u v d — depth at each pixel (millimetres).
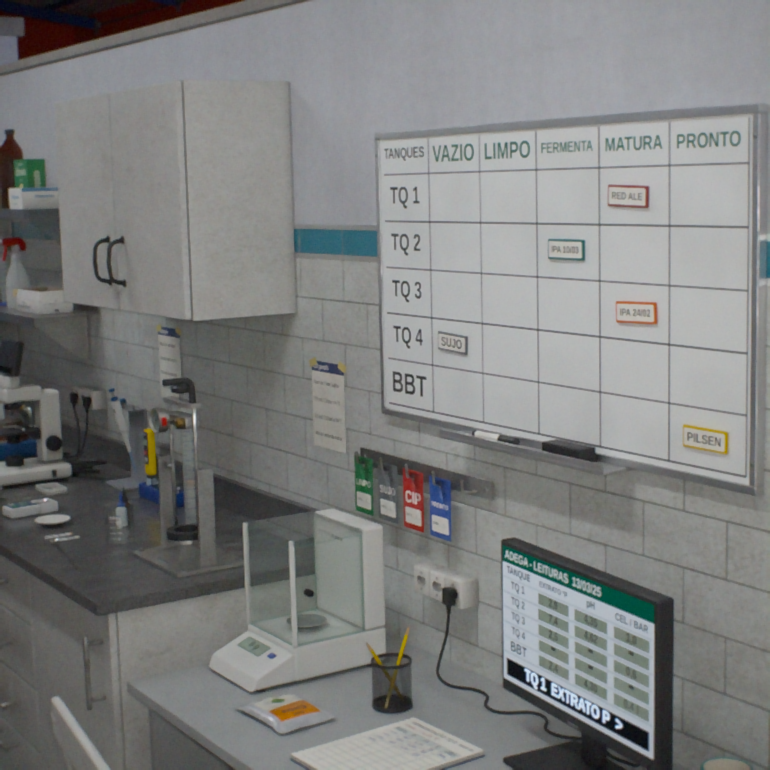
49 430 4342
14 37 9336
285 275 3474
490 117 2788
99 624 3111
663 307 2416
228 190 3367
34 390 4303
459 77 2860
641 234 2444
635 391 2495
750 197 2230
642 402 2482
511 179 2728
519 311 2746
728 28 2254
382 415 3223
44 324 4605
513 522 2852
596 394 2582
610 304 2527
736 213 2258
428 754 2556
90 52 4437
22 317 4555
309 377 3485
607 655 2352
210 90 3315
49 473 4295
